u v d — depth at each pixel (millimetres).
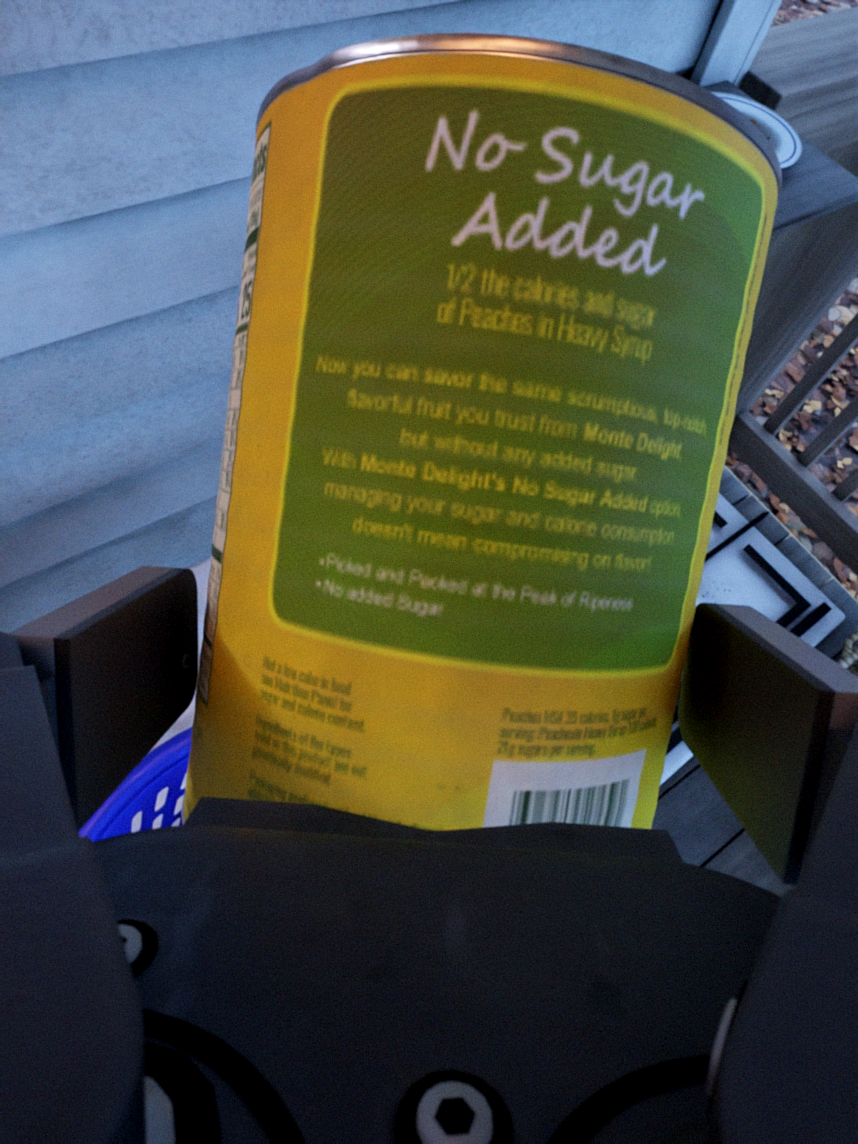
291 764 85
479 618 78
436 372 76
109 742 83
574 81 71
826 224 1324
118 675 84
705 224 79
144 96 563
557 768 83
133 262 667
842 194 818
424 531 78
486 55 71
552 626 80
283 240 84
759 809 82
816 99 957
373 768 82
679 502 86
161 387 802
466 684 80
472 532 77
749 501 1866
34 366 697
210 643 98
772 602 1667
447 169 73
